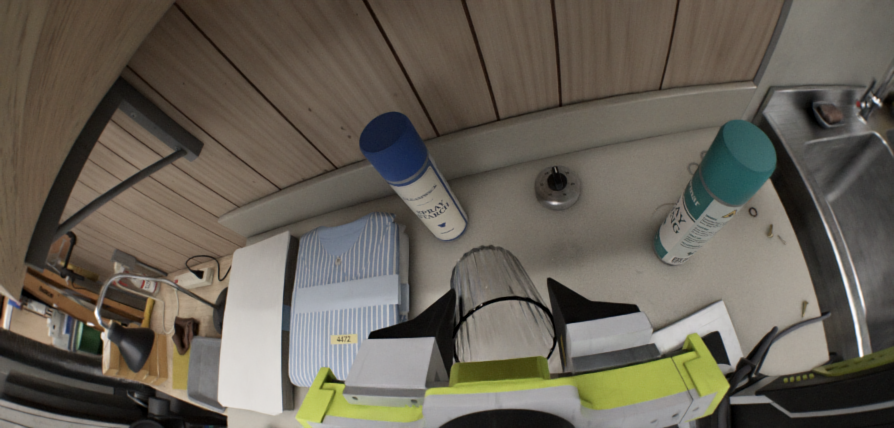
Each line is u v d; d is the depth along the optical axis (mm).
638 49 331
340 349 412
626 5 274
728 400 154
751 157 175
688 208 274
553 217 468
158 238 698
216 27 252
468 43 335
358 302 432
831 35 189
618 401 95
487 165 526
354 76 364
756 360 177
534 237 465
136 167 422
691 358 98
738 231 353
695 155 424
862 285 336
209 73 306
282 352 490
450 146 476
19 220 65
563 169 469
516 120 442
